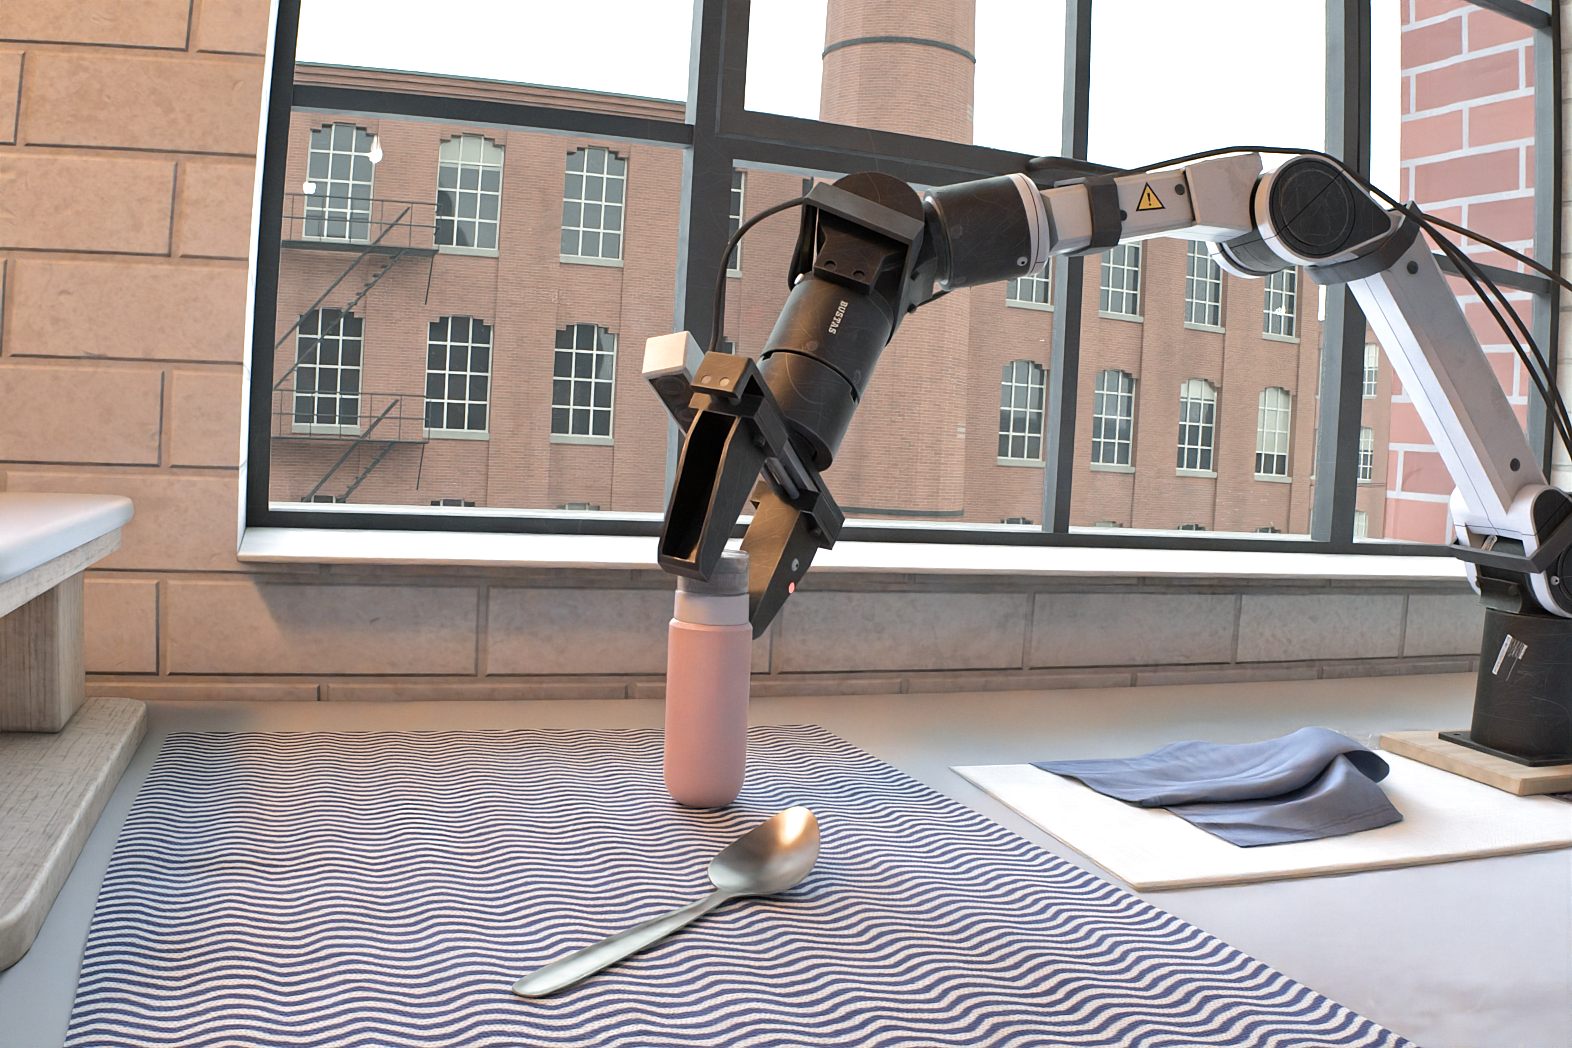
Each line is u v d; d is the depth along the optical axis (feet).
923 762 2.583
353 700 2.865
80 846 1.670
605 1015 1.345
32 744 1.998
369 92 3.387
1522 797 2.394
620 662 3.079
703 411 2.113
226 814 1.926
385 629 2.877
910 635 3.343
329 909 1.583
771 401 2.143
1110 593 3.551
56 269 2.550
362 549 2.940
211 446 2.706
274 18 3.012
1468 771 2.536
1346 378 4.655
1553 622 2.532
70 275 2.562
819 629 3.252
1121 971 1.530
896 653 3.334
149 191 2.604
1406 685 3.743
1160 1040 1.336
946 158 3.993
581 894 1.712
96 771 1.886
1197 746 2.627
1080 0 4.134
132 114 2.573
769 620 2.282
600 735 2.648
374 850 1.824
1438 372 2.490
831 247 2.294
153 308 2.633
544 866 1.815
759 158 3.780
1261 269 2.566
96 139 2.551
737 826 2.075
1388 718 3.216
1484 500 2.588
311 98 3.333
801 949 1.573
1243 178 2.401
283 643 2.798
